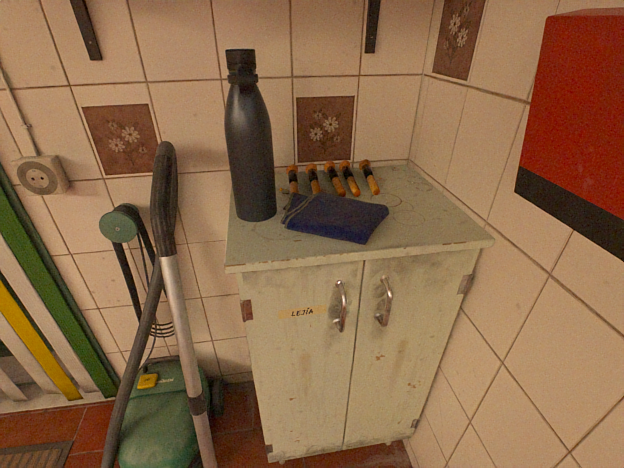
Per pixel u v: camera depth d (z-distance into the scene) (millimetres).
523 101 475
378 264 563
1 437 1095
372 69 723
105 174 757
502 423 582
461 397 711
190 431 932
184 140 744
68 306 922
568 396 441
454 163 660
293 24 652
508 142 511
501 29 499
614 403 379
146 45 632
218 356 1173
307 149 801
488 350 606
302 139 786
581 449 426
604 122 312
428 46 710
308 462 1040
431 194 707
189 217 853
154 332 999
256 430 1125
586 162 342
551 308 458
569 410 441
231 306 1049
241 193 579
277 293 564
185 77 674
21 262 820
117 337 1047
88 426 1133
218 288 1000
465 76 598
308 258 518
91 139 710
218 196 833
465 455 713
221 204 847
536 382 497
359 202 624
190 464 924
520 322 521
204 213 853
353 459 1046
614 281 368
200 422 732
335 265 549
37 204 769
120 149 732
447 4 627
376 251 532
